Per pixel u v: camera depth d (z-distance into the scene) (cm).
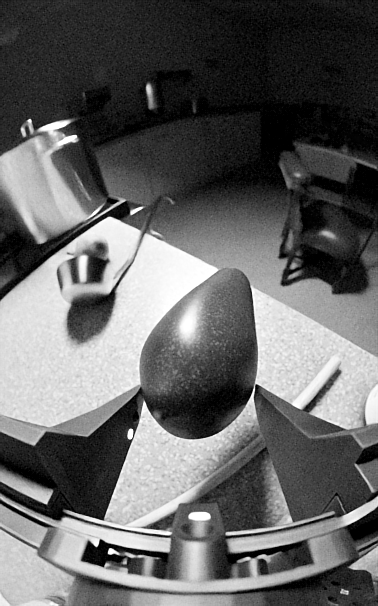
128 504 13.6
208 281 12.9
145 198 196.2
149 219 40.6
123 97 160.9
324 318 123.8
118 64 131.0
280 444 7.7
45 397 20.8
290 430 7.1
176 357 8.8
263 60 248.8
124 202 48.4
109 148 141.3
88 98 111.4
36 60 76.2
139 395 10.5
